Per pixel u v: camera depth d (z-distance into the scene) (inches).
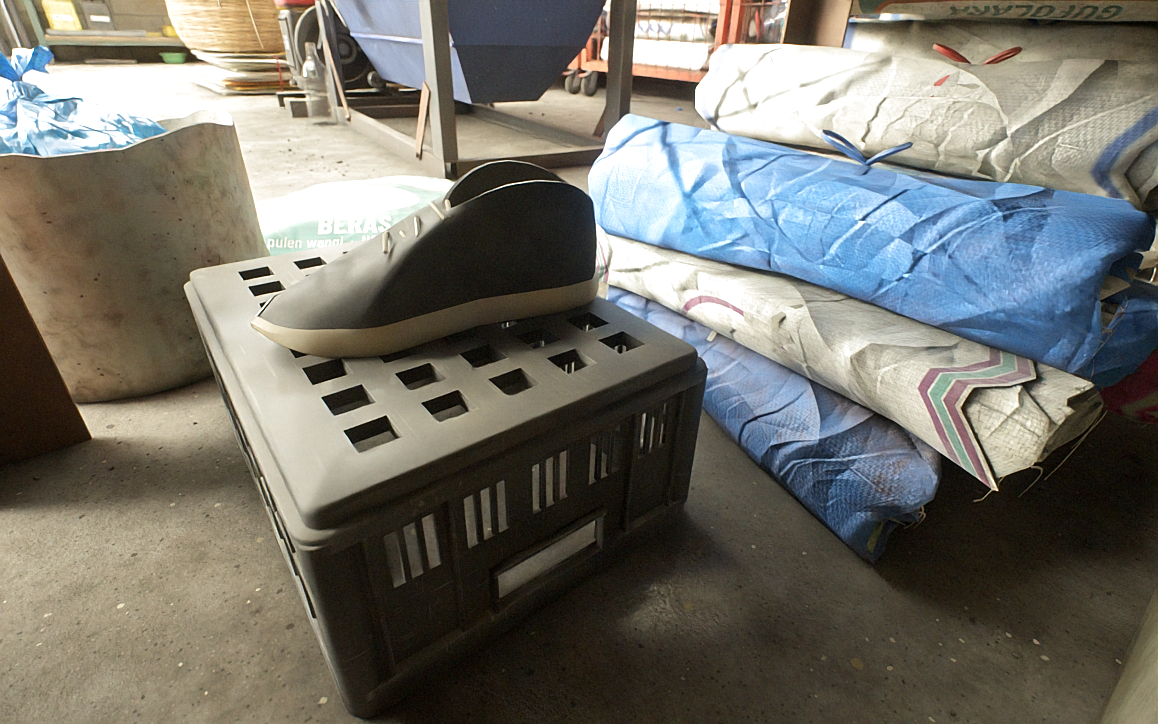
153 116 93.90
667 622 16.44
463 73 63.90
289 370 15.21
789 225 20.18
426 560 13.24
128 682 14.51
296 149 73.91
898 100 23.03
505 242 16.86
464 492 13.11
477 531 13.96
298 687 14.53
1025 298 15.81
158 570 17.45
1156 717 10.35
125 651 15.21
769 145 23.14
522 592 15.99
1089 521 20.44
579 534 19.20
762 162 21.54
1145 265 40.59
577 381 15.17
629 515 18.14
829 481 19.03
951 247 16.80
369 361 15.74
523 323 18.03
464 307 17.09
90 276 22.14
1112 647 16.18
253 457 15.79
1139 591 17.87
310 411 13.65
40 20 181.65
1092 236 14.93
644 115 113.74
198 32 117.77
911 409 17.43
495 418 13.63
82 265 21.87
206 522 19.16
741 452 23.21
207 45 119.43
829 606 17.07
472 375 15.27
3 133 20.87
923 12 38.93
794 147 29.33
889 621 16.69
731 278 22.97
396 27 71.37
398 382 14.87
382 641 13.43
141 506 19.69
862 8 39.21
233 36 116.86
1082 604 17.40
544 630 16.11
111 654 15.13
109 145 21.98
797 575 18.01
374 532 11.58
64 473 20.98
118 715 13.82
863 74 24.06
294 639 15.65
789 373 21.88
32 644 15.30
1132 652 15.18
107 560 17.72
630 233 25.74
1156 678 11.97
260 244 28.52
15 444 21.19
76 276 21.96
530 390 14.73
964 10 38.22
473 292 17.13
